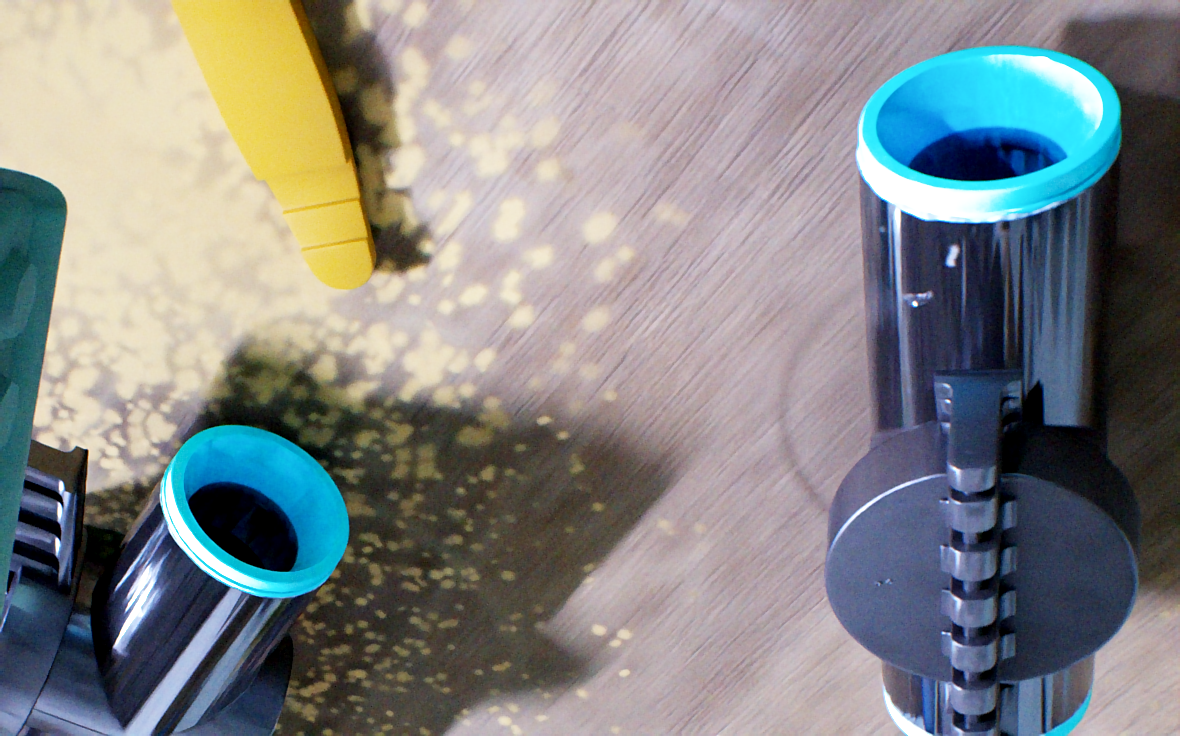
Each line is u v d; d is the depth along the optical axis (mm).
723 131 286
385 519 349
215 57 288
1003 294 255
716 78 280
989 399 244
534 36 281
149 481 354
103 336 332
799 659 353
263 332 325
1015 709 291
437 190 301
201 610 327
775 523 333
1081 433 272
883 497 264
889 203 254
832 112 280
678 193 294
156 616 332
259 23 283
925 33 270
